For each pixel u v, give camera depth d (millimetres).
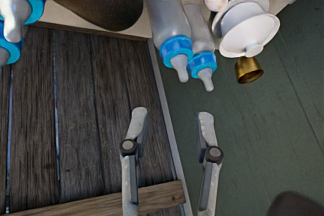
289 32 494
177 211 850
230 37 337
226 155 666
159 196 800
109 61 989
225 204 668
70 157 751
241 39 334
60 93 825
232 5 349
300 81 473
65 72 869
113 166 807
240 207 618
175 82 911
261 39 339
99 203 698
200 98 773
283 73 508
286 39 501
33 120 744
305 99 464
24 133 715
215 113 708
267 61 545
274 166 528
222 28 356
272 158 533
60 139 760
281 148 513
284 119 507
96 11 240
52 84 826
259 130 566
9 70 772
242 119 614
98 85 914
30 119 741
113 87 944
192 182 812
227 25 339
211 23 400
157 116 988
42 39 881
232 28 319
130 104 949
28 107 753
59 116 790
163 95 998
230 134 653
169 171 905
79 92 863
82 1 239
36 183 674
